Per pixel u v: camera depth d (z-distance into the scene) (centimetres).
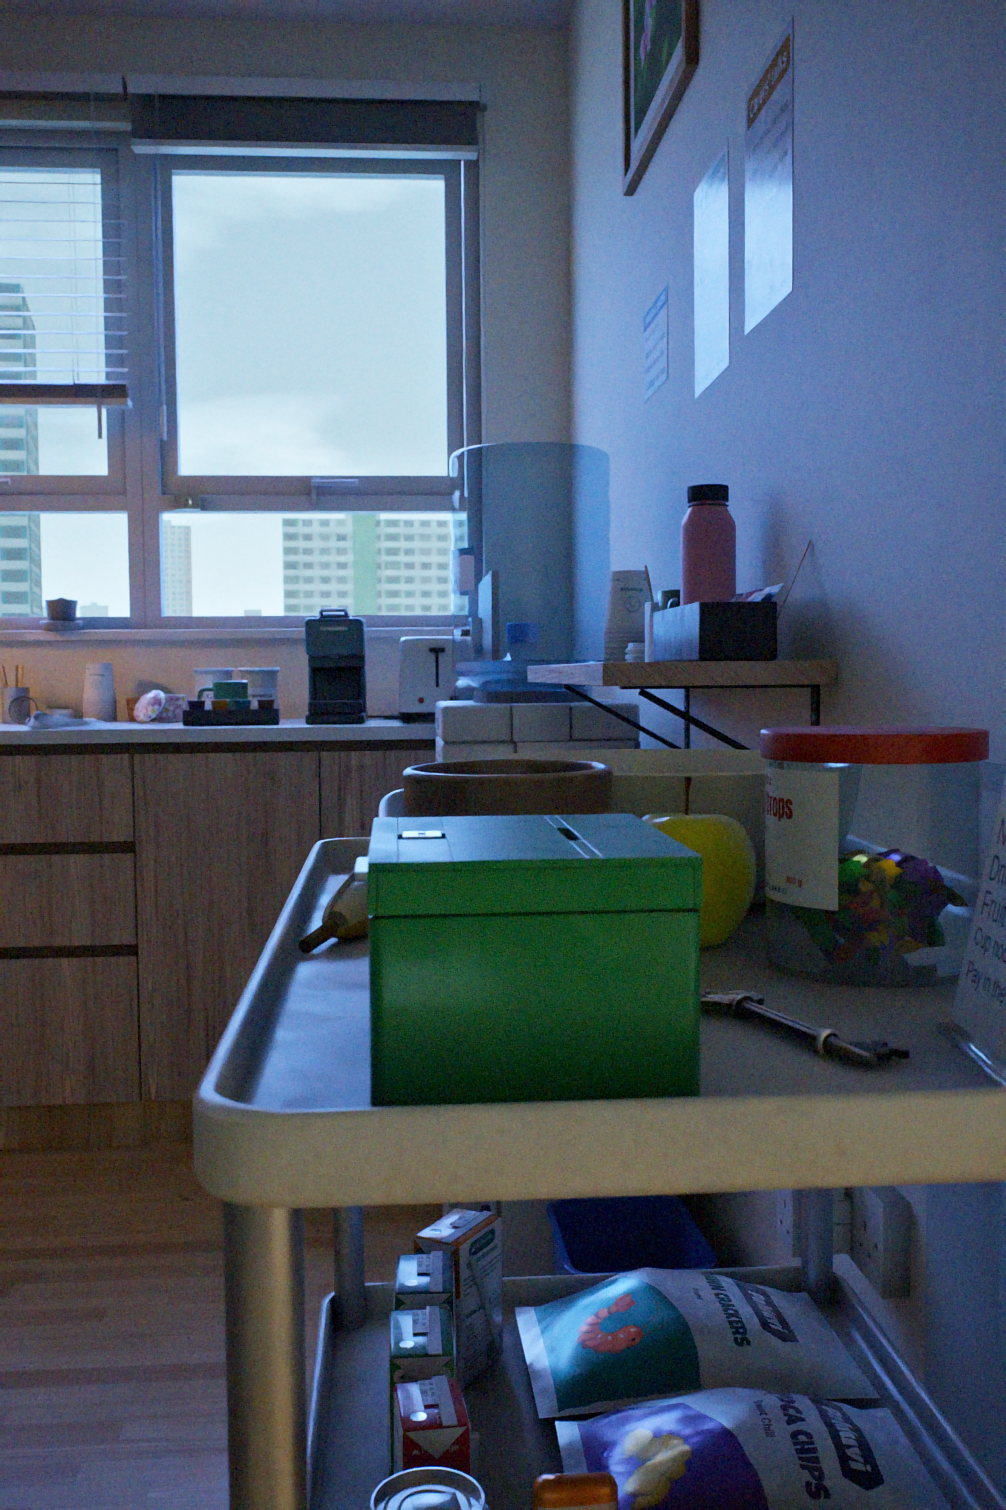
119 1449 183.2
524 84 346.4
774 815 69.9
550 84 346.9
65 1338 214.1
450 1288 92.1
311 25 341.6
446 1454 75.3
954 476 111.4
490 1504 86.1
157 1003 298.4
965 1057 54.4
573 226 341.0
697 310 203.7
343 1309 109.3
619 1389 95.3
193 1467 178.9
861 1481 81.4
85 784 294.7
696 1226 186.4
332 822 299.2
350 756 298.7
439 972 45.6
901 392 122.8
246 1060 51.8
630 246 260.4
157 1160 292.5
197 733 294.7
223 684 314.0
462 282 354.7
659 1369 96.0
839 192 139.0
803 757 67.3
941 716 114.8
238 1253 42.3
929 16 115.2
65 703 346.1
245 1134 41.1
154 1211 264.6
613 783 82.4
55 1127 304.1
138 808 295.8
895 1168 42.5
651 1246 197.3
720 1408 87.1
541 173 347.9
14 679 344.8
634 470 259.4
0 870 294.3
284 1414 42.6
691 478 209.8
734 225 181.5
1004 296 101.9
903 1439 90.2
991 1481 84.3
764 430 168.3
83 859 295.5
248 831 297.9
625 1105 41.9
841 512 139.7
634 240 256.1
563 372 351.1
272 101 338.9
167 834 296.6
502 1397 98.9
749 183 173.3
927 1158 42.6
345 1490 87.7
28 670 344.9
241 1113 41.4
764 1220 173.1
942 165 113.0
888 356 125.9
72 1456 181.7
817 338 146.8
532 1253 198.9
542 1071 46.1
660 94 225.1
